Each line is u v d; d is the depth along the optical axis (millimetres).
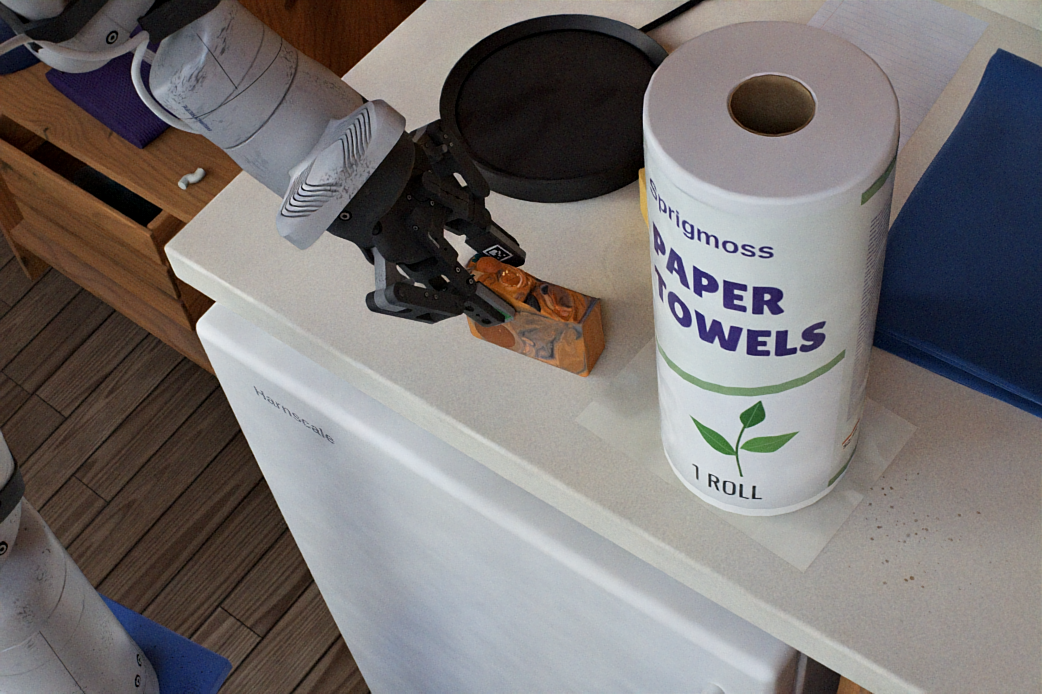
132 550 1940
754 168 650
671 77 691
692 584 868
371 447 1000
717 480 838
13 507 690
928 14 1112
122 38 723
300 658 1819
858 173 642
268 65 761
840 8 1124
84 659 818
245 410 1131
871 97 670
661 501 874
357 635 1441
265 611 1865
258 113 764
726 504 856
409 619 1266
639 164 1021
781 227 650
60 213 2014
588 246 1001
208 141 1686
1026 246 955
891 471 869
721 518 863
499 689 1247
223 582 1897
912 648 797
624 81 1073
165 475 2010
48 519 1983
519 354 951
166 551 1934
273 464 1188
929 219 975
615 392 925
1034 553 823
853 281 699
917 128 1038
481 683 1270
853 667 809
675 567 865
